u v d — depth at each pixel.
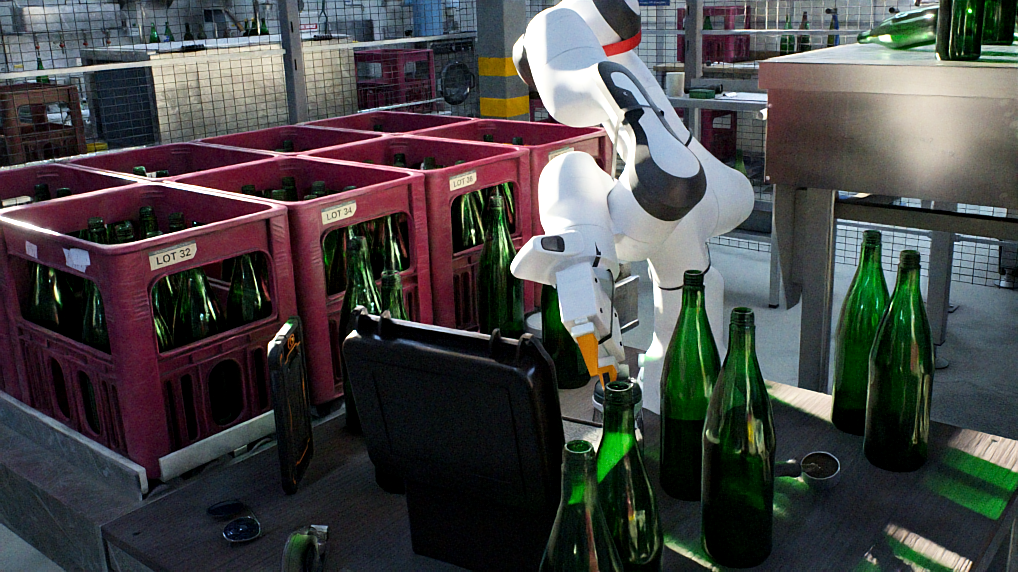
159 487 1.364
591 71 1.265
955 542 1.163
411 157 2.156
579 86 1.276
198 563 1.176
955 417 2.909
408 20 9.596
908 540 1.171
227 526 1.233
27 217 1.547
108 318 1.310
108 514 1.309
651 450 1.419
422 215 1.712
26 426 1.540
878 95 1.949
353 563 1.164
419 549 1.173
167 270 1.341
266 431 1.493
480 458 0.997
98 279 1.318
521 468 0.973
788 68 2.026
